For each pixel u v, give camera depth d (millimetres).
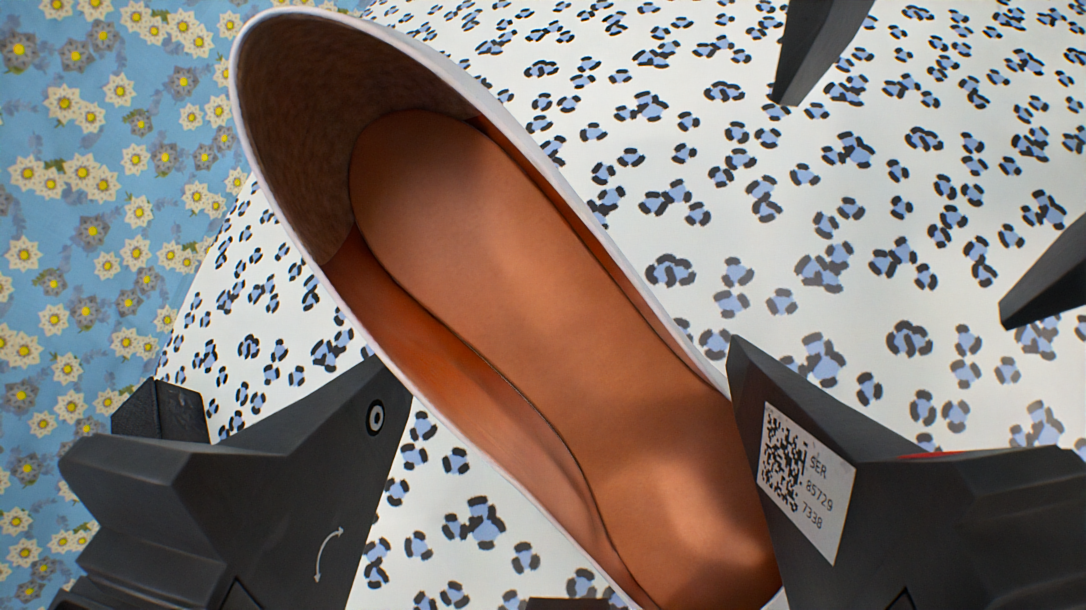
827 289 207
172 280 321
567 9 323
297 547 75
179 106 286
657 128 263
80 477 51
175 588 52
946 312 185
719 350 213
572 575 196
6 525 217
